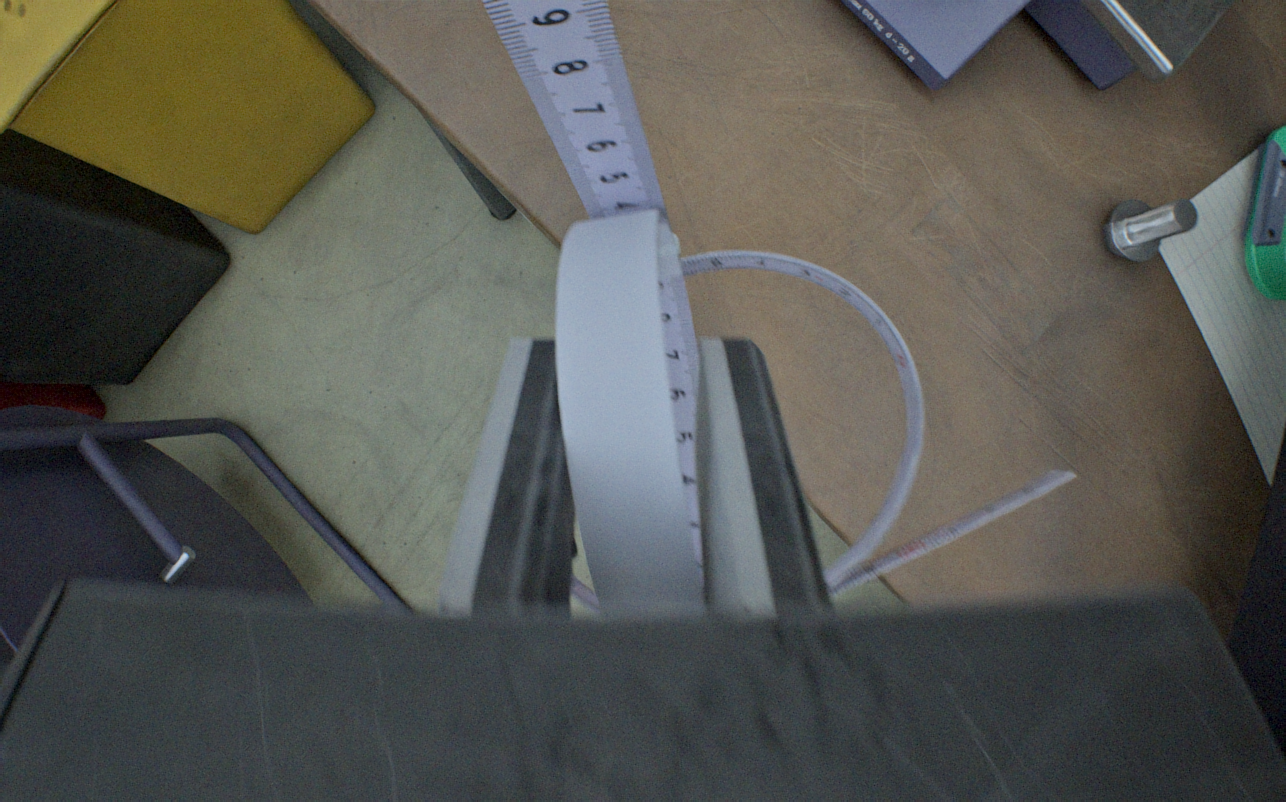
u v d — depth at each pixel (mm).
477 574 72
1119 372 378
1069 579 379
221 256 1217
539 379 103
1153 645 51
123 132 791
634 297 100
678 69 370
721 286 372
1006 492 377
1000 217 375
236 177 1064
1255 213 359
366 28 366
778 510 80
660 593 100
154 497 943
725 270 372
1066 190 376
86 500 809
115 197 957
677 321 173
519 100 369
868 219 374
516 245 1264
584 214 371
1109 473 379
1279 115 379
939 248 375
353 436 1263
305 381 1259
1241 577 382
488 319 1265
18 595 610
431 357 1264
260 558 1066
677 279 163
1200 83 377
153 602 54
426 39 367
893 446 375
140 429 958
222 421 1200
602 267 104
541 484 85
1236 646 312
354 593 1266
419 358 1263
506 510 80
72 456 843
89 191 884
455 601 69
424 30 367
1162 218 330
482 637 53
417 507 1267
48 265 843
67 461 827
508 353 109
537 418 95
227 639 52
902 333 375
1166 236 336
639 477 95
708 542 99
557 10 86
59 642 50
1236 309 378
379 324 1261
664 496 95
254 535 1102
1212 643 51
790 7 371
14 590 610
